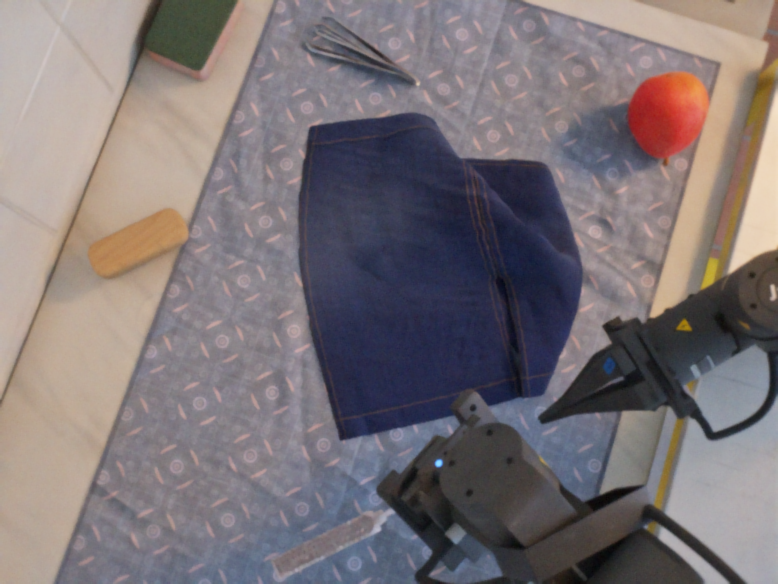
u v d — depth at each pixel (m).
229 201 0.853
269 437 0.817
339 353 0.825
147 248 0.811
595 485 0.813
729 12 0.923
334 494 0.809
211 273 0.841
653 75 0.878
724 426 0.793
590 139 0.867
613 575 0.477
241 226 0.849
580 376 0.731
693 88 0.802
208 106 0.870
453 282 0.836
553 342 0.819
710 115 0.873
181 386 0.824
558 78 0.877
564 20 0.887
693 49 0.884
